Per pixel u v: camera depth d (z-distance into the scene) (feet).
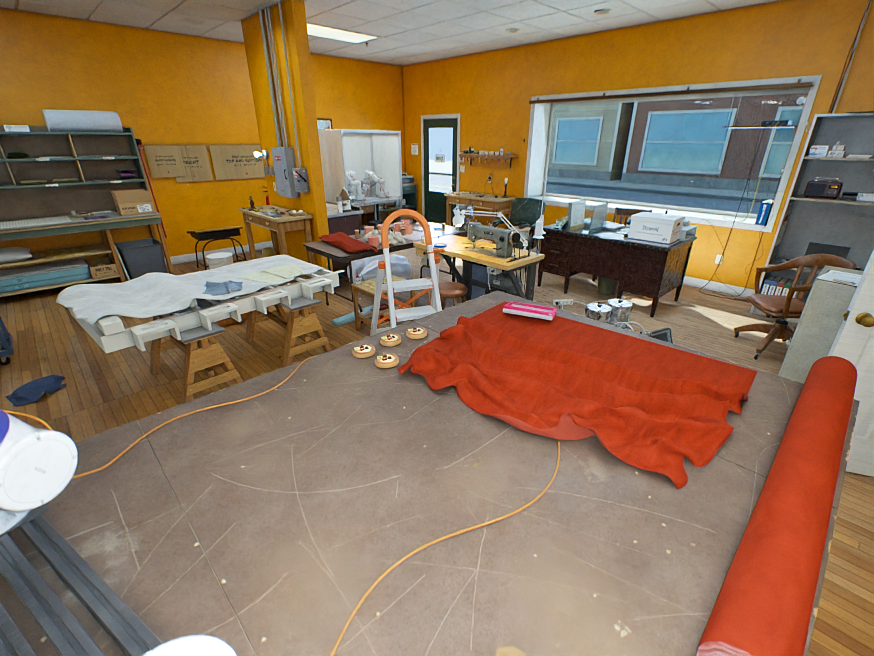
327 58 22.954
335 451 4.195
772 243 15.558
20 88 15.556
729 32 14.740
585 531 3.350
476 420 4.666
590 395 4.960
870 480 7.715
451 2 14.020
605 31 17.535
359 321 13.555
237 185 21.697
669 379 5.108
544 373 5.510
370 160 24.073
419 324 7.076
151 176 19.081
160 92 18.419
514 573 3.024
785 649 2.221
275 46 15.019
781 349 12.534
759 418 4.717
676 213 17.993
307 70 14.542
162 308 9.326
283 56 14.830
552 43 19.238
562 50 19.007
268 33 14.817
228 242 22.213
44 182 16.045
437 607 2.802
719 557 3.145
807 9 13.248
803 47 13.549
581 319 7.290
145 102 18.166
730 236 16.436
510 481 3.837
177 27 17.317
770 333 11.958
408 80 26.231
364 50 21.732
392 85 26.185
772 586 2.502
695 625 2.704
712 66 15.344
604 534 3.325
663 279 14.351
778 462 3.603
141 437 4.350
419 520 3.441
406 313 10.798
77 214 17.593
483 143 23.536
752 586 2.525
